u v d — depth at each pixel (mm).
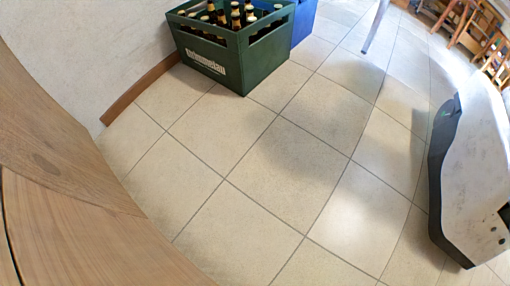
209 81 772
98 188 312
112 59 558
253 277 455
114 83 626
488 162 258
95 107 599
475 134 324
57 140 268
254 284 446
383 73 801
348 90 742
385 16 1159
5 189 69
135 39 593
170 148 636
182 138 653
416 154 603
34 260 62
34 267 57
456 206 339
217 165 606
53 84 384
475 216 263
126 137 662
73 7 299
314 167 596
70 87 455
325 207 538
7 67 134
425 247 443
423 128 656
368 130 653
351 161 601
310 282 442
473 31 1839
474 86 357
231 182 580
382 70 811
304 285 439
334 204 541
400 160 595
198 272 356
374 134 645
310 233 506
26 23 175
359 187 560
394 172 576
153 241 333
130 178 587
